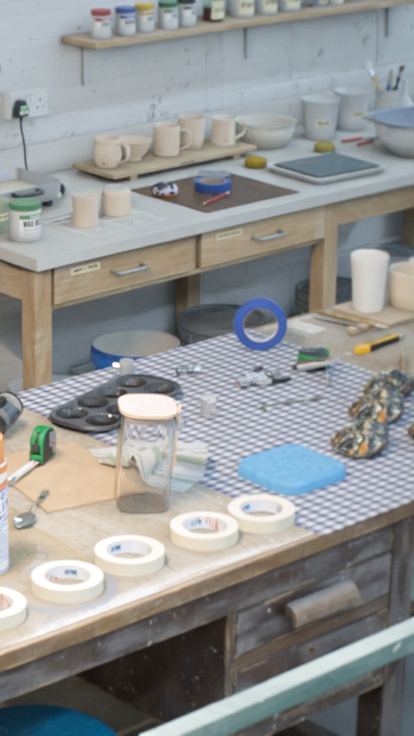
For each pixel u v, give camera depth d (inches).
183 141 263.08
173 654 150.70
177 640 149.98
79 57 257.02
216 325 253.03
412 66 296.34
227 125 264.56
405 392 172.53
